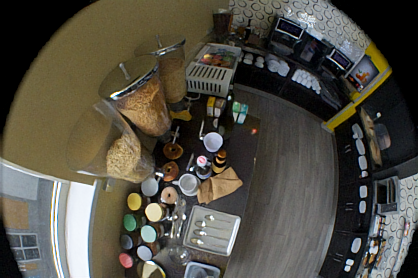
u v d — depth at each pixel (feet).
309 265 4.340
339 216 4.059
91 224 1.036
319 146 5.552
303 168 5.294
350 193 3.669
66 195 1.022
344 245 3.069
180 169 2.243
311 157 5.412
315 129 5.764
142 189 1.976
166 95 1.503
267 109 5.893
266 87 5.274
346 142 4.232
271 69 4.275
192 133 2.375
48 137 0.397
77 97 0.550
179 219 2.082
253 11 2.103
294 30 1.762
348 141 4.067
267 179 5.189
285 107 5.976
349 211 3.477
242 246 4.674
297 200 5.010
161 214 1.680
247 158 2.285
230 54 2.521
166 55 1.447
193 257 1.955
